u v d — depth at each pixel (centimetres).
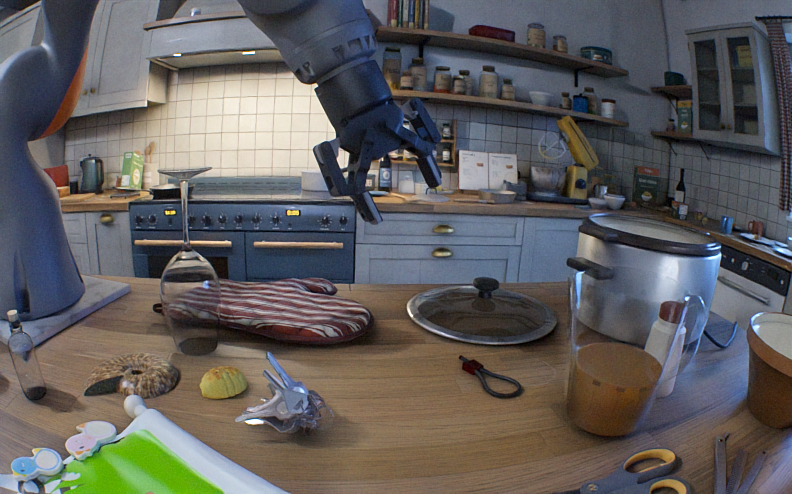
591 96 236.7
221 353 50.2
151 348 48.5
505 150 254.6
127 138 221.6
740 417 31.9
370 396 43.9
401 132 46.7
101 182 199.9
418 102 48.0
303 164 241.4
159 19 184.9
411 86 216.4
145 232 179.0
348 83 41.7
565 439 35.6
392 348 55.4
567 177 234.6
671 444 31.5
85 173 195.1
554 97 251.8
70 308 52.4
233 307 58.5
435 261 202.7
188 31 170.8
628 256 51.7
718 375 42.7
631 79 255.3
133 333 51.6
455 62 239.7
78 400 33.4
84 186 195.9
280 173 240.8
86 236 175.6
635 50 250.7
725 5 169.6
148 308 60.8
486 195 209.7
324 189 220.4
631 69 253.6
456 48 236.9
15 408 26.9
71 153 216.0
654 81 257.8
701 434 31.6
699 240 59.0
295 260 191.7
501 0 233.3
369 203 45.9
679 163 260.6
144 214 177.8
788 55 117.8
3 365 33.2
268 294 63.8
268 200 184.8
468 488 30.0
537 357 53.2
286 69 227.6
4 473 16.8
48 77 44.1
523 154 256.5
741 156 191.8
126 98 188.8
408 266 201.5
